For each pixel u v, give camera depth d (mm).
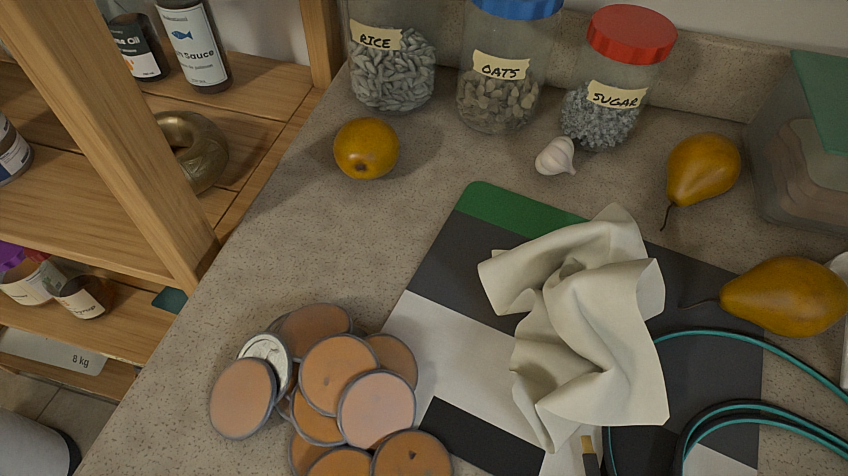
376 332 386
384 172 463
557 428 326
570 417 313
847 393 364
